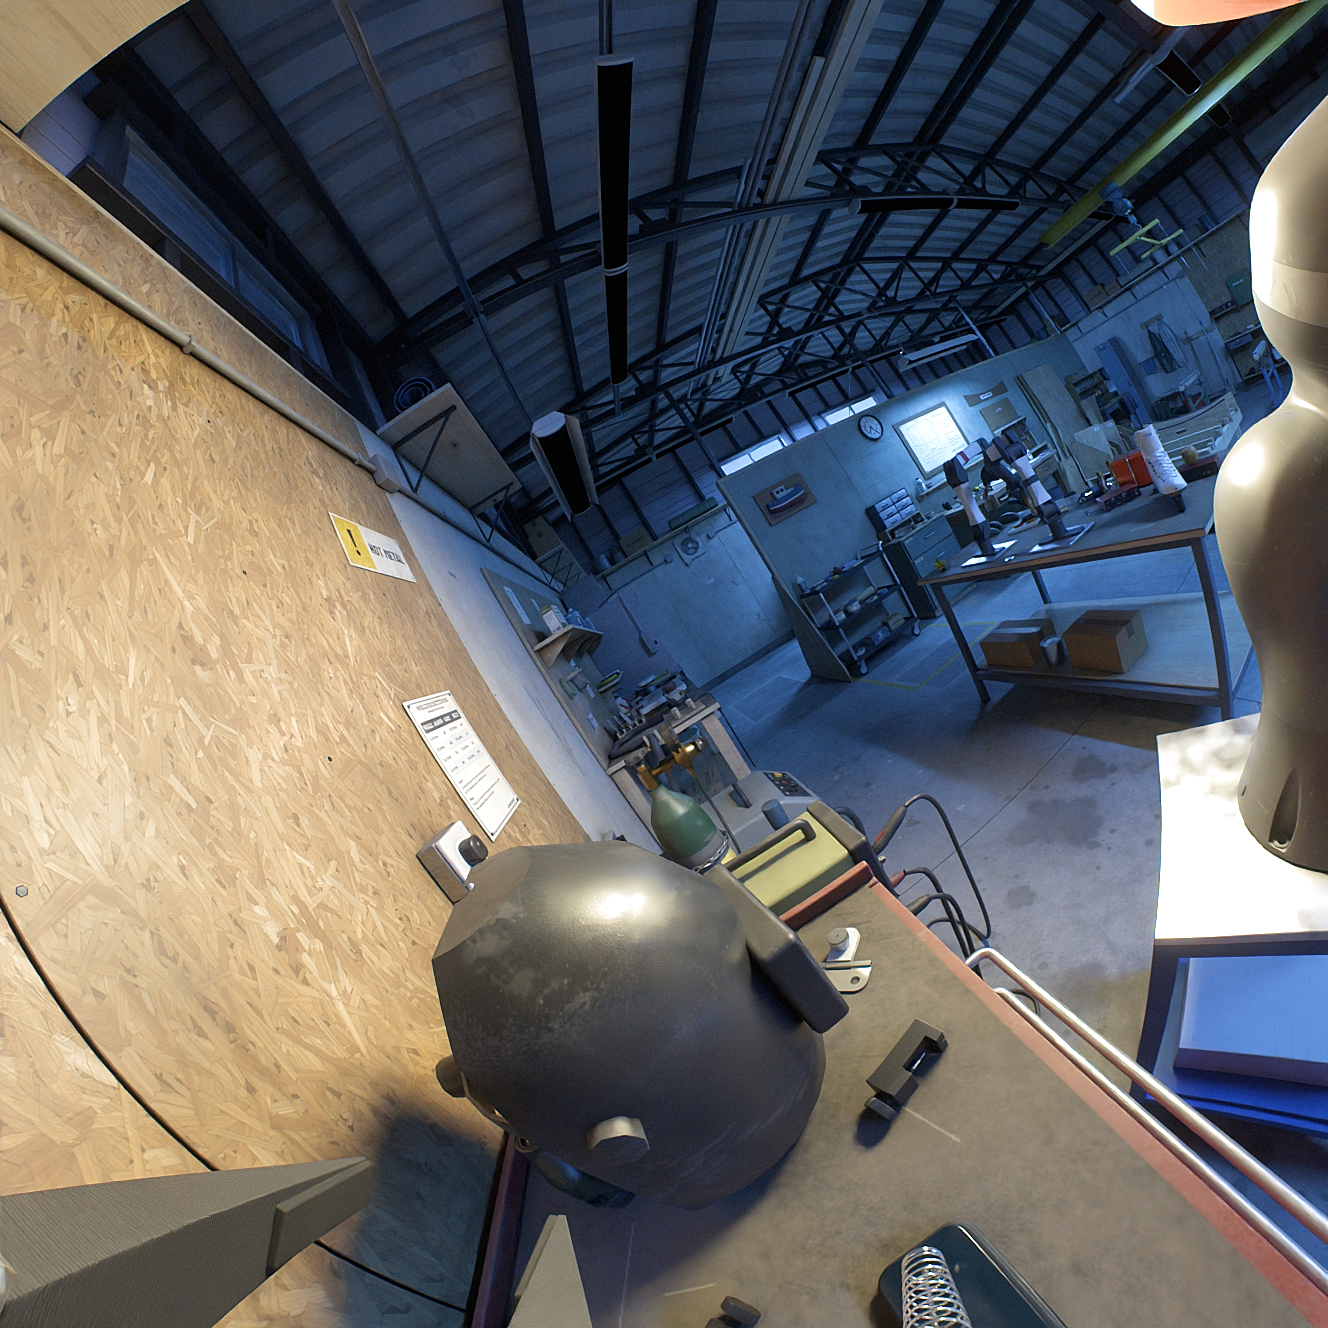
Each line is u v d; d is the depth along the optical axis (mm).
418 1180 165
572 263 1842
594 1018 148
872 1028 260
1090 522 1223
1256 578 177
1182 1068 255
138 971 107
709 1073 157
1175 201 1927
